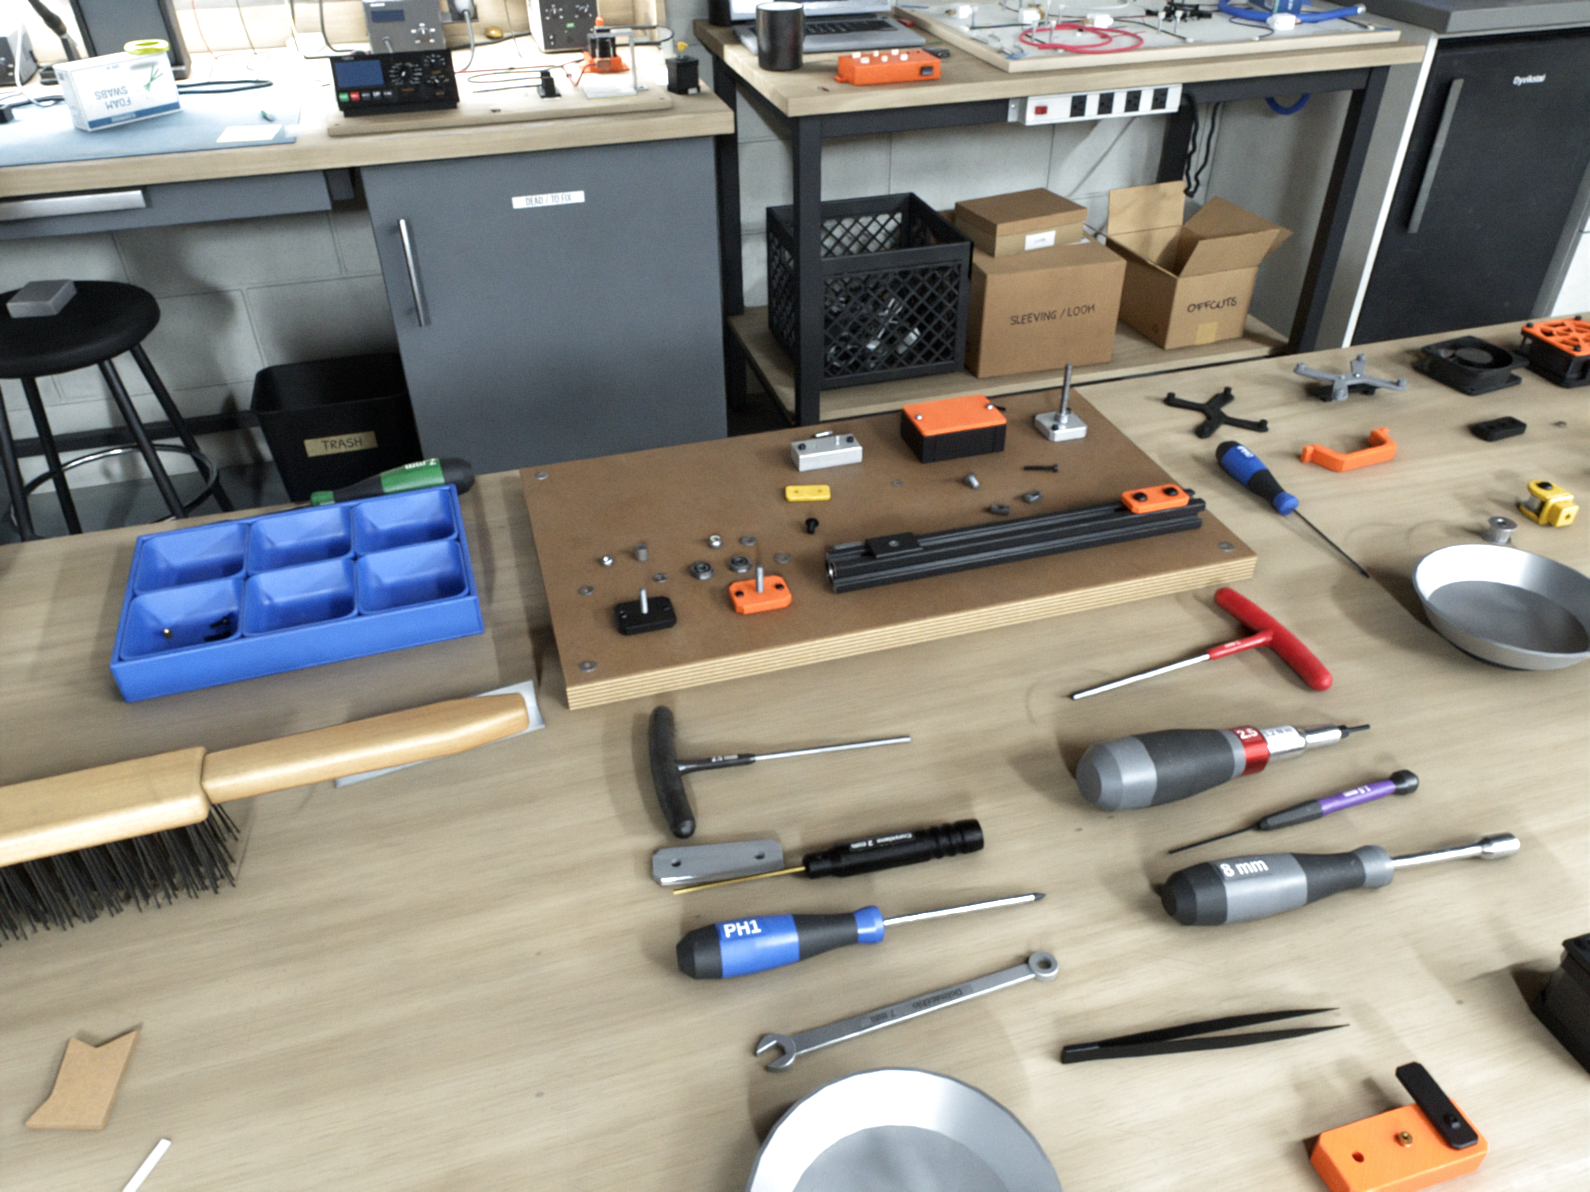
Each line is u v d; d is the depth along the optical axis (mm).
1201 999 503
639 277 1953
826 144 2632
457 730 554
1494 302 2671
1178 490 759
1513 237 2580
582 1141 455
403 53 1750
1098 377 2457
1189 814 590
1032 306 2364
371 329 2578
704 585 722
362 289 2525
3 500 2418
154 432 2505
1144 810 592
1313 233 2630
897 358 2451
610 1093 471
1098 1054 477
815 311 2122
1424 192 2414
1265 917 538
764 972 516
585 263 1914
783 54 1987
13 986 514
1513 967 515
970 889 552
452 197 1798
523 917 542
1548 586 712
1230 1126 457
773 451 858
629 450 2129
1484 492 837
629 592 717
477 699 571
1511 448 888
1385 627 711
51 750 635
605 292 1951
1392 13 2306
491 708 566
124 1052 484
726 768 619
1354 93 2218
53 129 1737
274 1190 441
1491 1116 460
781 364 2496
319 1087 474
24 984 515
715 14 2321
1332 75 2155
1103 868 562
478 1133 458
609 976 515
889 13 2423
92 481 2592
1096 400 958
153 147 1654
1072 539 749
